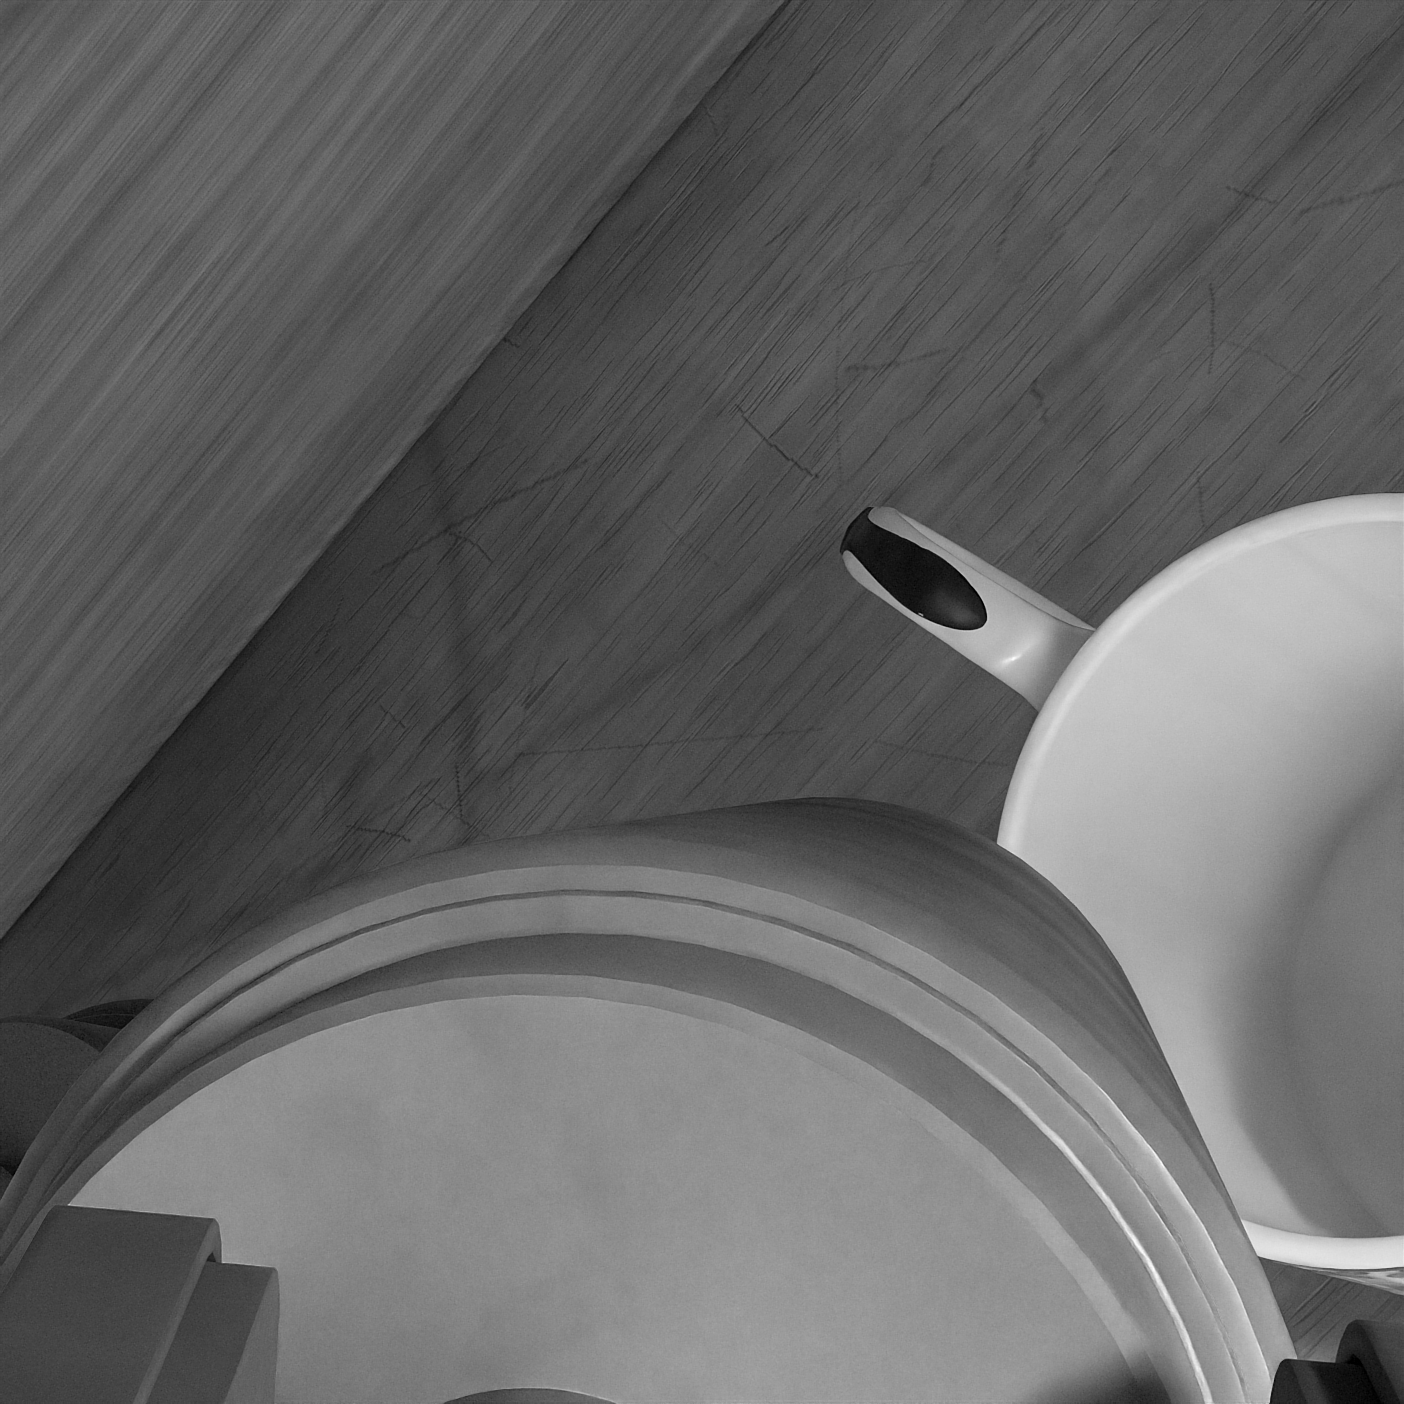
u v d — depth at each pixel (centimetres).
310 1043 12.1
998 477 48.0
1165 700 38.1
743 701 49.6
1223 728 39.2
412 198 50.4
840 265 50.3
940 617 38.1
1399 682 40.3
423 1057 12.0
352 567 54.4
